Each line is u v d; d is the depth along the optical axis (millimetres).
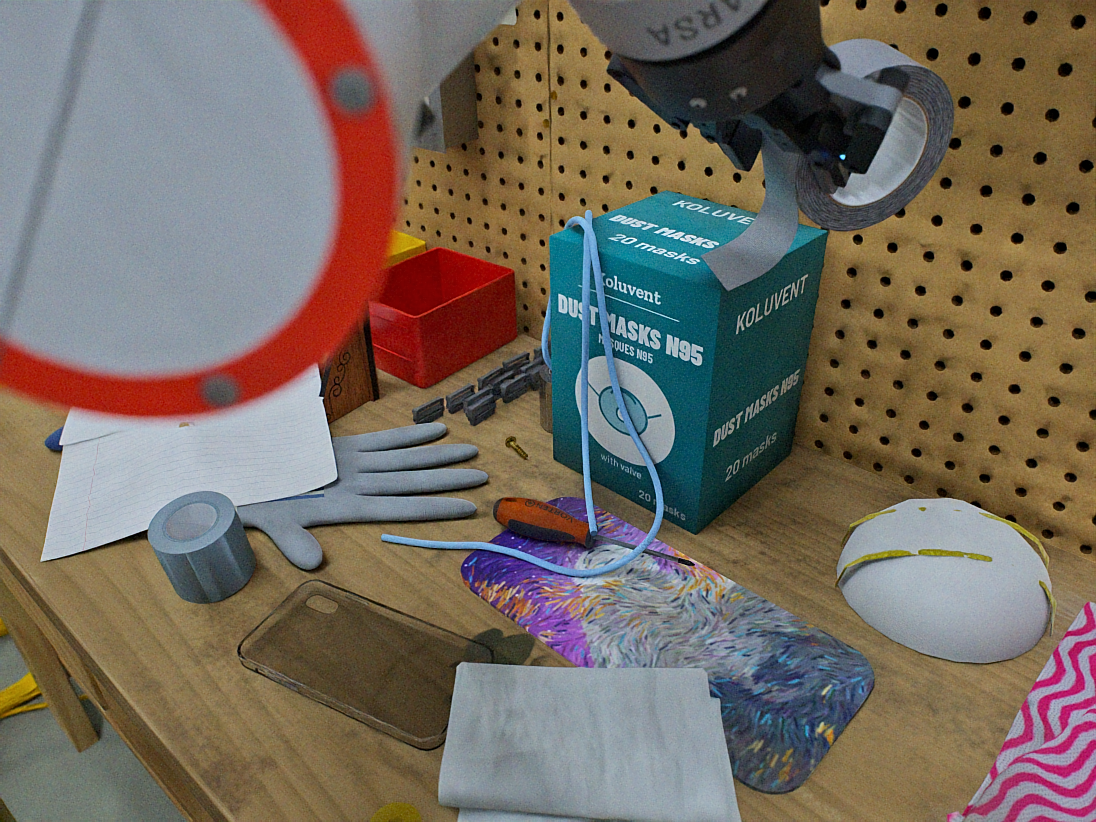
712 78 289
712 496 581
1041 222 500
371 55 104
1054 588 534
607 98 675
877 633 505
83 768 1387
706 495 573
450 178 845
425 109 249
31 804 1330
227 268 115
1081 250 491
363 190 111
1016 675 475
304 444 658
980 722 449
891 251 573
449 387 766
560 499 617
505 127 764
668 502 590
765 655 488
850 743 440
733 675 476
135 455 642
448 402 719
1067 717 448
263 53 101
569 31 672
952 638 477
